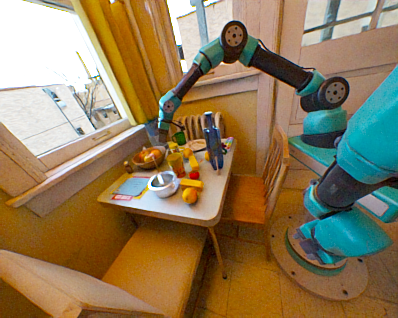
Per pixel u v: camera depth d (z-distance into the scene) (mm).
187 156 890
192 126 1211
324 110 589
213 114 1152
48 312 239
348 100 934
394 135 112
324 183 255
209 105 1222
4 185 496
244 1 798
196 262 651
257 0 783
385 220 386
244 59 576
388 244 242
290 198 1383
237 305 837
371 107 127
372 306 736
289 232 989
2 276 311
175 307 529
